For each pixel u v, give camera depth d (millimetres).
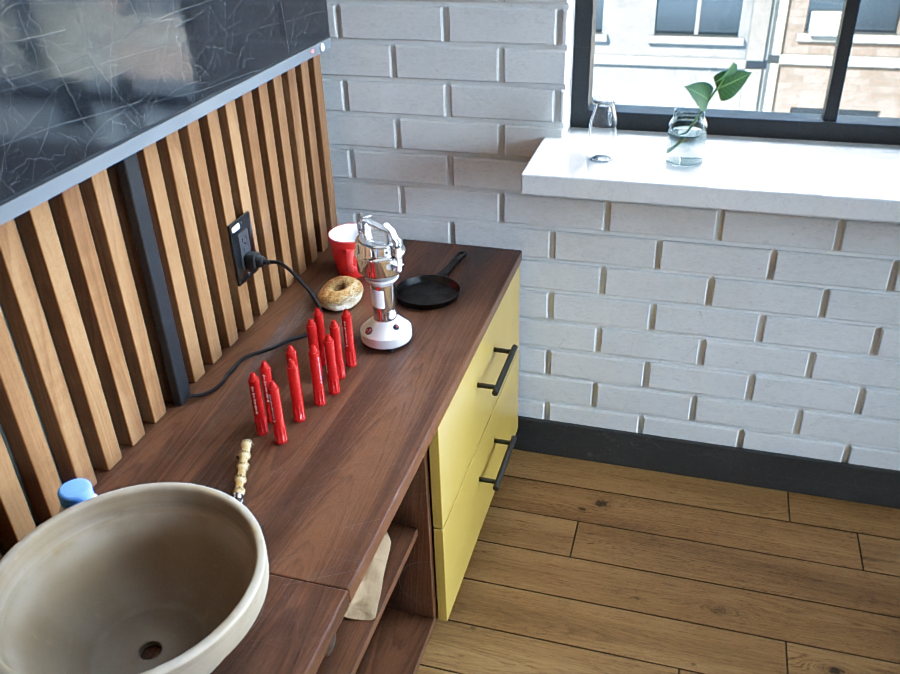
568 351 1950
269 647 932
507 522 1889
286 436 1249
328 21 1546
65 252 1097
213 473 1193
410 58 1699
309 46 1483
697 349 1848
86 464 1154
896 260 1639
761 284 1731
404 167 1824
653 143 1647
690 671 1543
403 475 1178
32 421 1046
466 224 1852
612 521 1883
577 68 1695
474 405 1556
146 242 1198
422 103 1739
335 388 1349
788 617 1640
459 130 1747
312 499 1140
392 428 1272
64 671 874
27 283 1011
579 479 2008
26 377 1066
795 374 1811
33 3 871
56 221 1075
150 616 963
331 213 1843
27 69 874
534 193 1532
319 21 1508
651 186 1466
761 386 1847
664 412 1949
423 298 1626
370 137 1811
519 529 1869
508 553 1807
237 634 815
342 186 1890
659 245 1759
